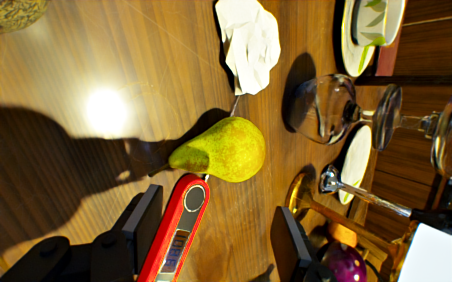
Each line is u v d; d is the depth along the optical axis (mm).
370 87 495
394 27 348
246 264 328
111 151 162
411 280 229
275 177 322
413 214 324
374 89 516
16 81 121
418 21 824
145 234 95
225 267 294
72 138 144
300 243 93
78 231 161
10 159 127
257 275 359
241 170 177
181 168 190
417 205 1038
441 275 211
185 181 202
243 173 180
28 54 121
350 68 364
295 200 355
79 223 160
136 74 161
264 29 197
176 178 207
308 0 272
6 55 116
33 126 130
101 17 139
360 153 540
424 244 228
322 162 421
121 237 77
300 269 86
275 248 113
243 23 188
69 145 144
